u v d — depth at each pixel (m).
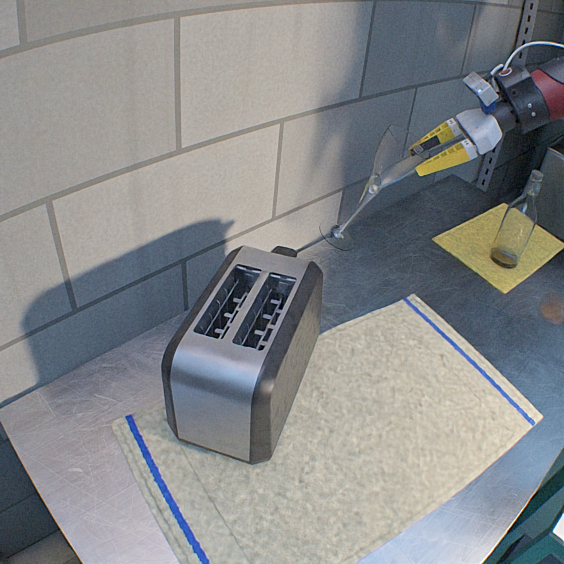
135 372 0.775
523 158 1.812
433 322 0.901
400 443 0.706
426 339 0.868
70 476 0.629
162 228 0.757
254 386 0.560
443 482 0.659
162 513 0.602
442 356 0.840
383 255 1.046
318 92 0.821
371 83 0.904
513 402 0.770
